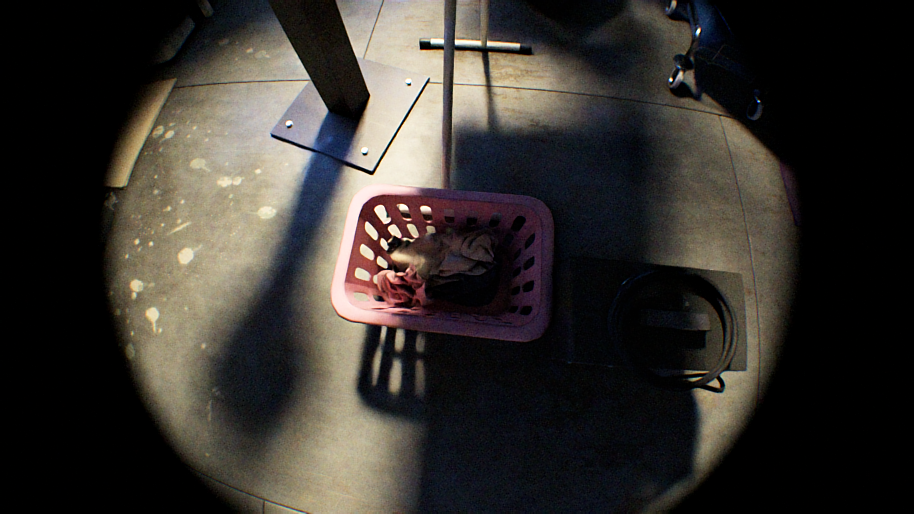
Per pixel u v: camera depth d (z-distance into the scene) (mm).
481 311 735
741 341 414
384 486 624
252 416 675
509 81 959
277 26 1106
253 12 1153
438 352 713
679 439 625
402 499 614
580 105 922
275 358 718
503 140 889
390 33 1053
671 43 1011
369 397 686
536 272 564
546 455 634
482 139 893
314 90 964
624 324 435
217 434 660
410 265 642
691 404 648
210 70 1050
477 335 515
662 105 920
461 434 655
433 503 610
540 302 527
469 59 995
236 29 1123
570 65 976
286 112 940
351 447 652
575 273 463
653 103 922
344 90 817
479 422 662
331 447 652
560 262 770
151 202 875
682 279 451
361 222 603
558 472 621
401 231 746
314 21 616
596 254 773
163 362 717
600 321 438
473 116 920
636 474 608
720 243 768
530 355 704
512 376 691
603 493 600
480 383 688
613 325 416
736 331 396
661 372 676
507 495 610
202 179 891
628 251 772
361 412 676
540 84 952
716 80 953
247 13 1155
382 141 888
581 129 893
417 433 659
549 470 623
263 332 739
